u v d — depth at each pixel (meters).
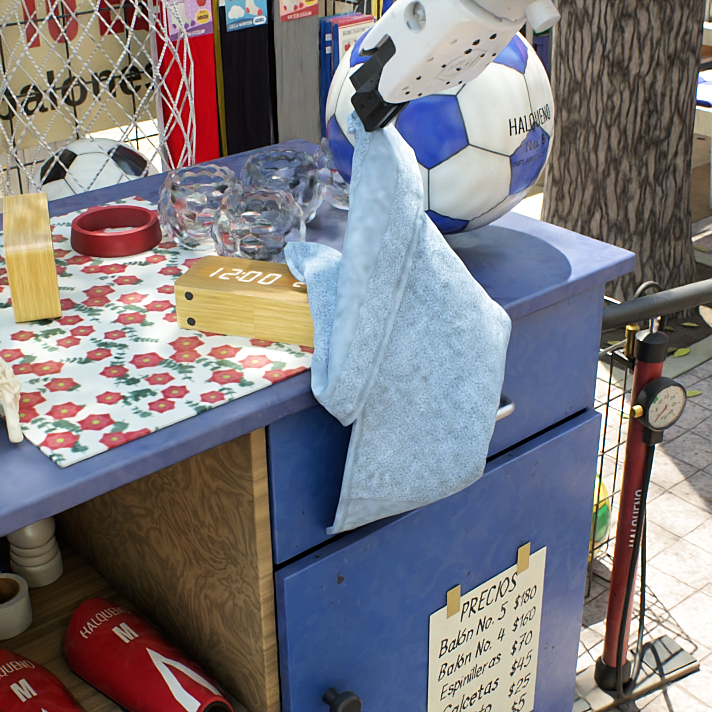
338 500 1.005
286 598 0.986
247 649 1.040
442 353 0.947
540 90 1.065
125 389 0.905
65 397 0.894
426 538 1.088
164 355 0.956
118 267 1.124
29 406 0.882
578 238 1.187
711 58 4.622
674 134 2.638
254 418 0.884
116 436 0.842
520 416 1.142
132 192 1.329
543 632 1.294
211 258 1.033
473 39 0.786
